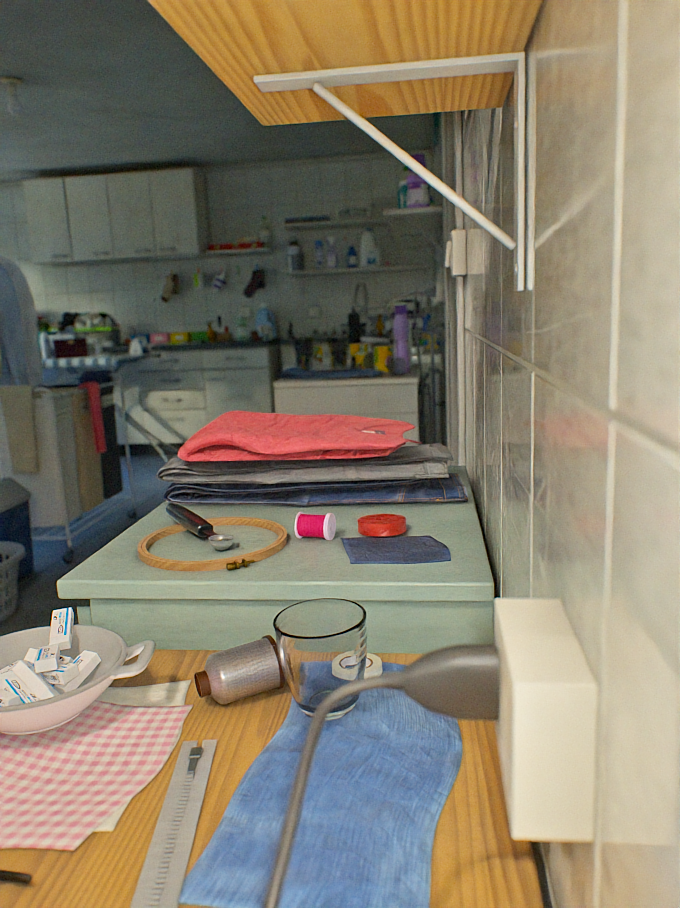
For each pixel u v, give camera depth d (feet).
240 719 1.993
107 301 19.739
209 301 19.392
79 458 11.316
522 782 0.984
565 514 1.163
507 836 1.507
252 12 1.230
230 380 18.047
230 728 1.952
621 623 0.823
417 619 2.385
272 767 1.768
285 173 18.477
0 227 19.685
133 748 1.869
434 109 1.888
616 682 0.851
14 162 17.290
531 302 1.495
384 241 18.519
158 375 18.251
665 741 0.673
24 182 18.328
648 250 0.695
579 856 1.093
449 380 7.473
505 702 1.076
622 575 0.815
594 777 0.970
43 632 2.277
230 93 12.735
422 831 1.527
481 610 2.351
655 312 0.678
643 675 0.740
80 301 19.834
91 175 19.054
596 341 0.921
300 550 2.698
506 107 1.868
